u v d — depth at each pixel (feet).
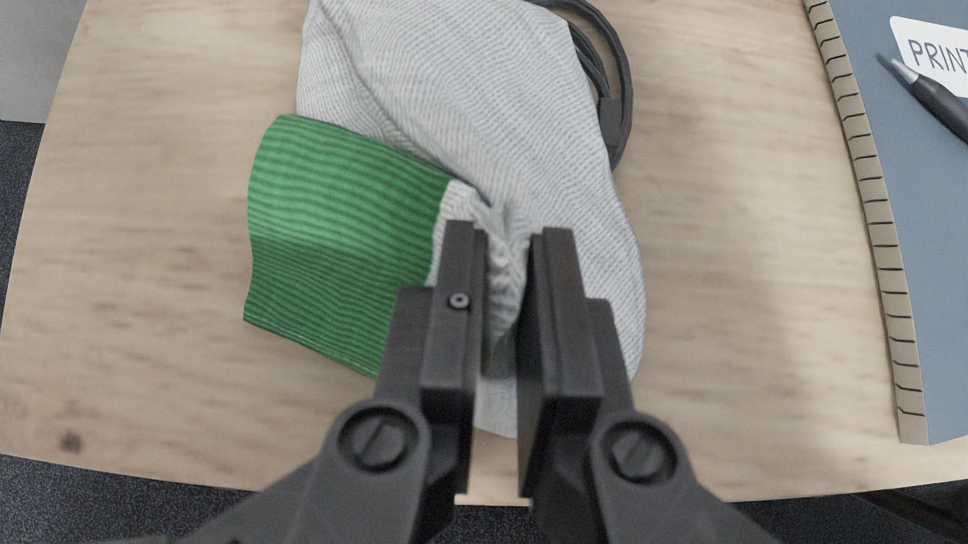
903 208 0.544
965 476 0.539
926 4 0.616
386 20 0.369
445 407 0.206
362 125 0.450
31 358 0.480
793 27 0.632
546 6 0.595
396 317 0.264
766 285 0.559
